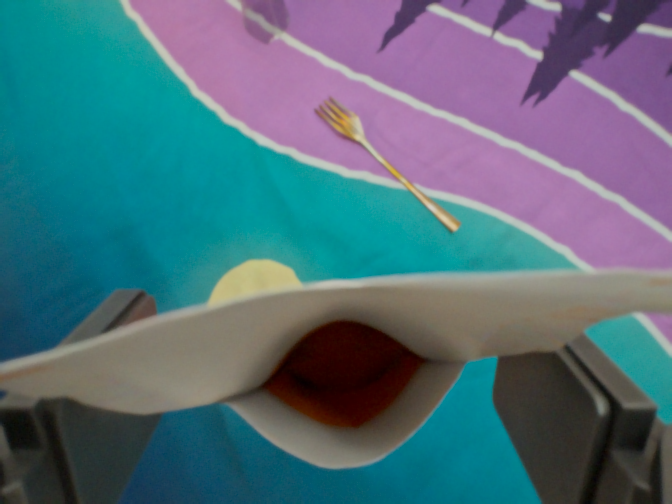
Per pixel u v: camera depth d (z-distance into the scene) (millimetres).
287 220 433
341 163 445
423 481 386
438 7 479
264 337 91
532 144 445
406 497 384
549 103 454
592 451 68
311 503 385
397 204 436
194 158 453
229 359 82
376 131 453
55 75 476
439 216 424
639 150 441
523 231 427
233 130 458
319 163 448
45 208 446
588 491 71
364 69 467
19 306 427
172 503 381
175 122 461
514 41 469
